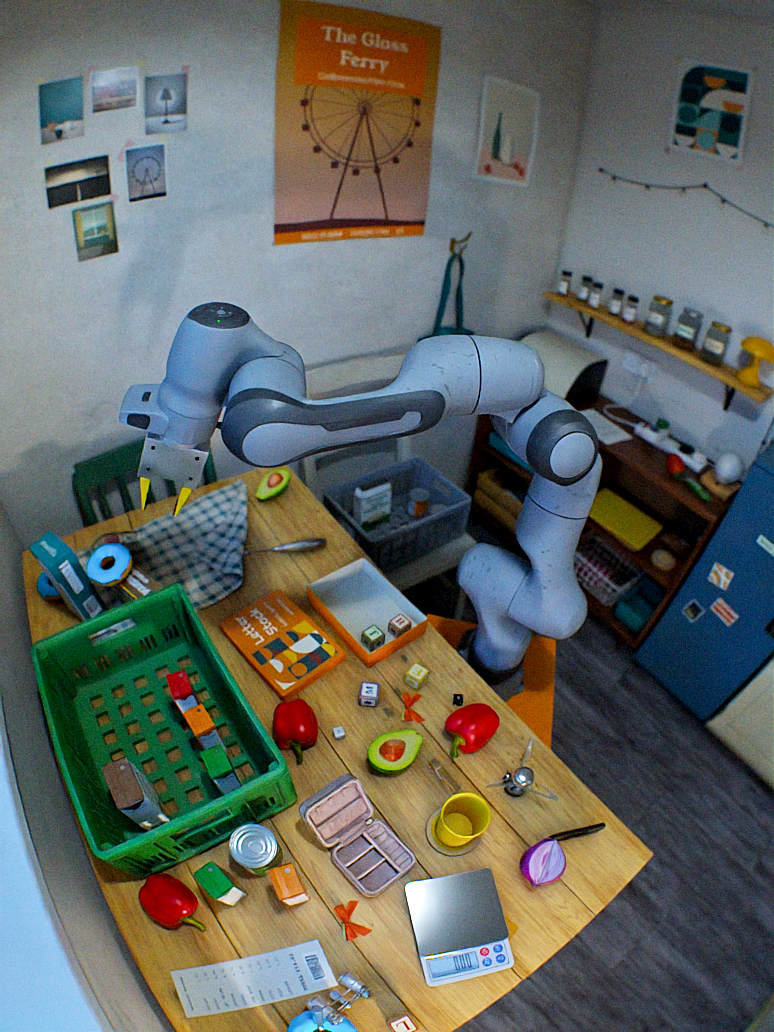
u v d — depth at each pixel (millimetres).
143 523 1174
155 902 492
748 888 1045
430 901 574
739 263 1225
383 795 726
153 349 1151
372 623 1000
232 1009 423
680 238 1359
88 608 900
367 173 1175
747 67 834
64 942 318
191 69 756
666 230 1388
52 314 933
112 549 874
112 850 464
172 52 702
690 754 1481
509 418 682
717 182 1151
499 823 694
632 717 1615
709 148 1106
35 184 728
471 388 607
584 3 1052
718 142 1069
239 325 516
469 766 774
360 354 1560
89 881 559
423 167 1249
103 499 1215
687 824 1271
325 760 767
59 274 890
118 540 970
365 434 570
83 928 432
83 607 887
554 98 1299
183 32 679
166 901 492
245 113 900
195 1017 401
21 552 1150
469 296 1672
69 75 609
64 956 299
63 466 1163
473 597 910
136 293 1037
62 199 787
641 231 1468
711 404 1513
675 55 995
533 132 1348
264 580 1068
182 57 723
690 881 1108
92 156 769
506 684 1026
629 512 1783
